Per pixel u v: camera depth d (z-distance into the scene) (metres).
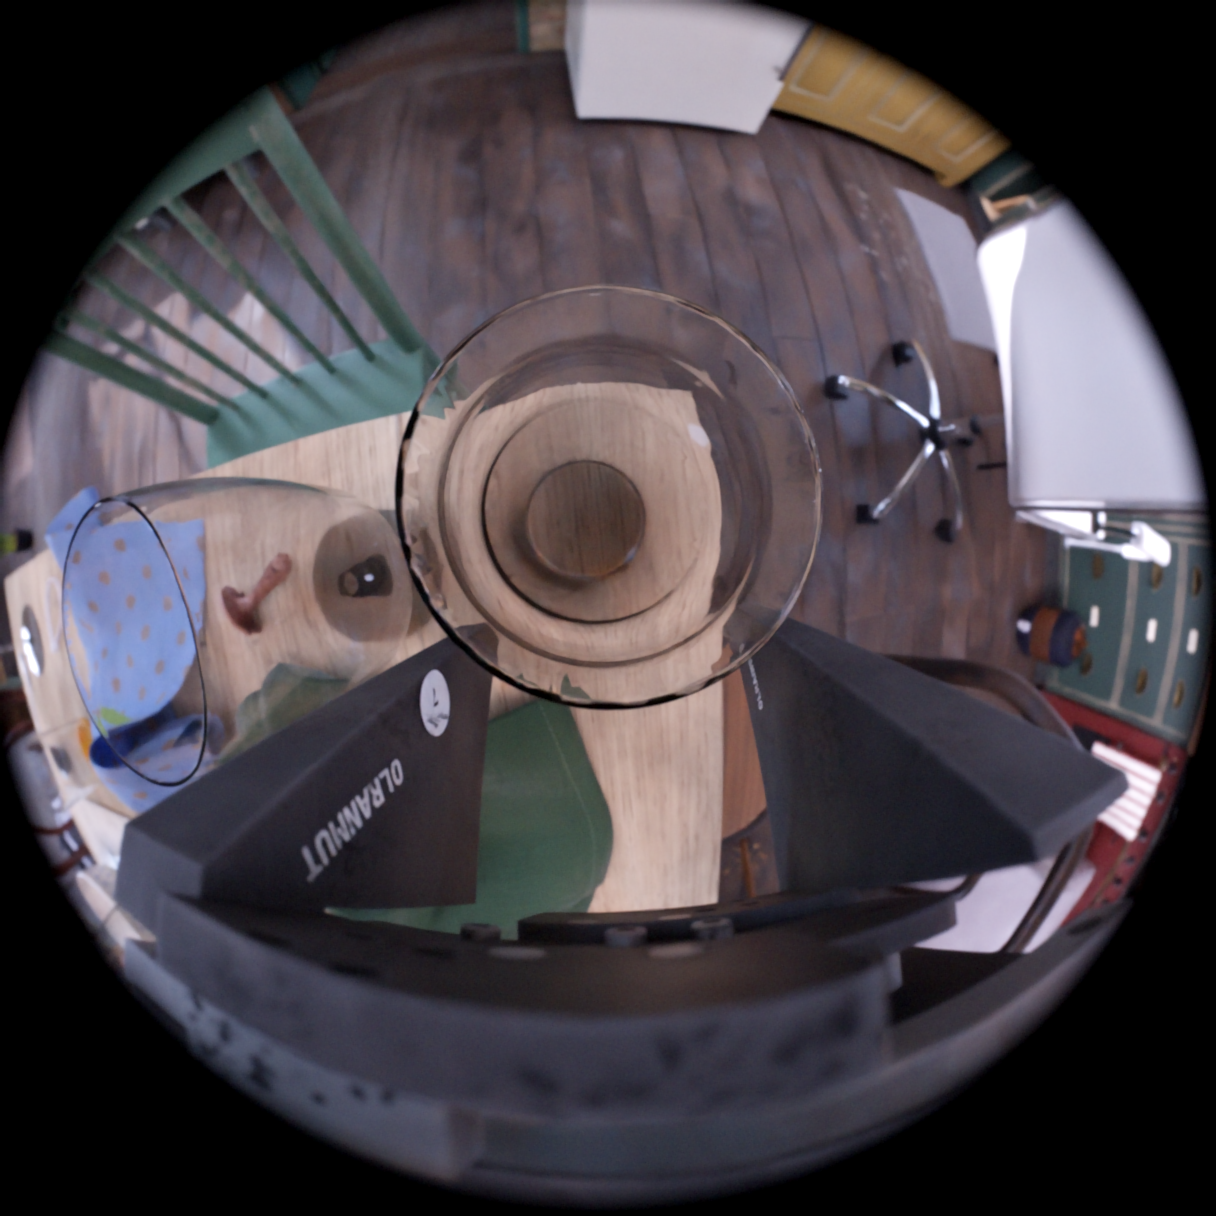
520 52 0.651
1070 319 0.260
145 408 0.777
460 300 0.856
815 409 0.967
